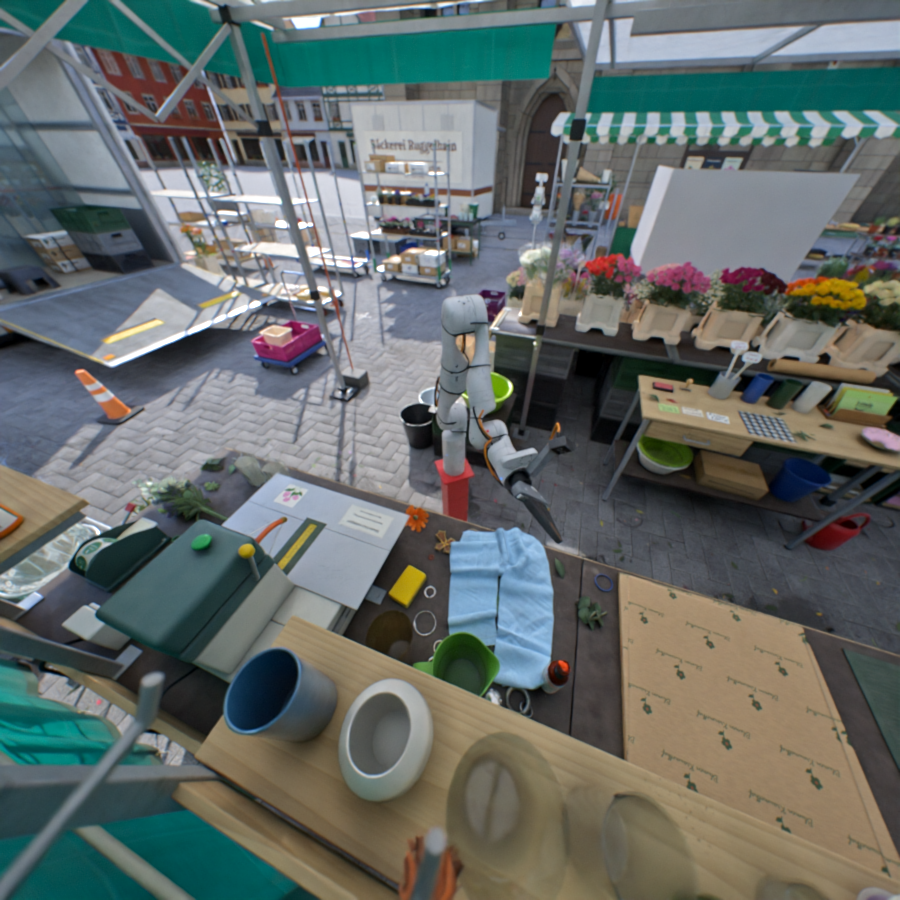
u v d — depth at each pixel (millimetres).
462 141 7144
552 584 924
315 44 1915
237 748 406
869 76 2470
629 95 2924
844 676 770
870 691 746
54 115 3649
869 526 2139
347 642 495
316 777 388
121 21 1365
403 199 5116
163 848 752
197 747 601
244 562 614
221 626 598
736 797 609
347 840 353
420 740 343
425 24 1653
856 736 690
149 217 4135
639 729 679
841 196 2732
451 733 419
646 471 2088
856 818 592
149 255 4591
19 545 550
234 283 4349
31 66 3367
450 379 915
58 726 1082
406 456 2563
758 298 1893
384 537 889
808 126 4125
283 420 2872
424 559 974
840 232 6505
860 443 1557
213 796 342
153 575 567
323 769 393
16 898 492
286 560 837
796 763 645
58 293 3506
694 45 2215
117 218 3886
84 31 1283
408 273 5675
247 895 787
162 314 3566
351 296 5330
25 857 127
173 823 861
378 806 372
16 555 553
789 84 2610
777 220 2946
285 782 385
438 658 653
